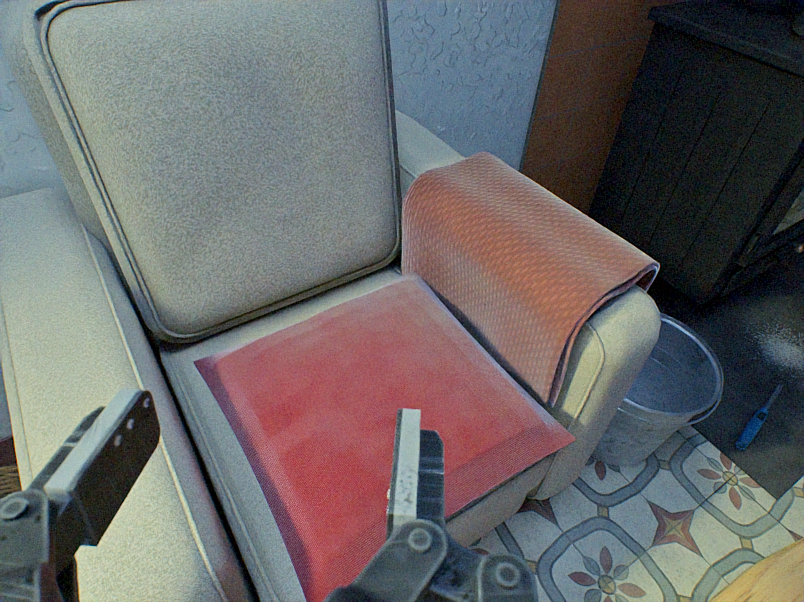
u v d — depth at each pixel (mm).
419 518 125
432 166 871
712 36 1075
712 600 292
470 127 1236
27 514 115
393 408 608
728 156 1147
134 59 558
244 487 649
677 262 1347
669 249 1359
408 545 113
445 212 767
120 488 143
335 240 809
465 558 117
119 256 671
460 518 653
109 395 525
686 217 1287
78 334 577
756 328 1489
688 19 1110
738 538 1064
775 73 1023
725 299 1570
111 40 544
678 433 1233
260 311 823
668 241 1353
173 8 570
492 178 814
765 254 1297
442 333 697
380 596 104
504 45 1141
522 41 1163
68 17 532
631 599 973
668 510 1098
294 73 656
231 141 649
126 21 550
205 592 434
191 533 449
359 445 579
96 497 132
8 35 577
